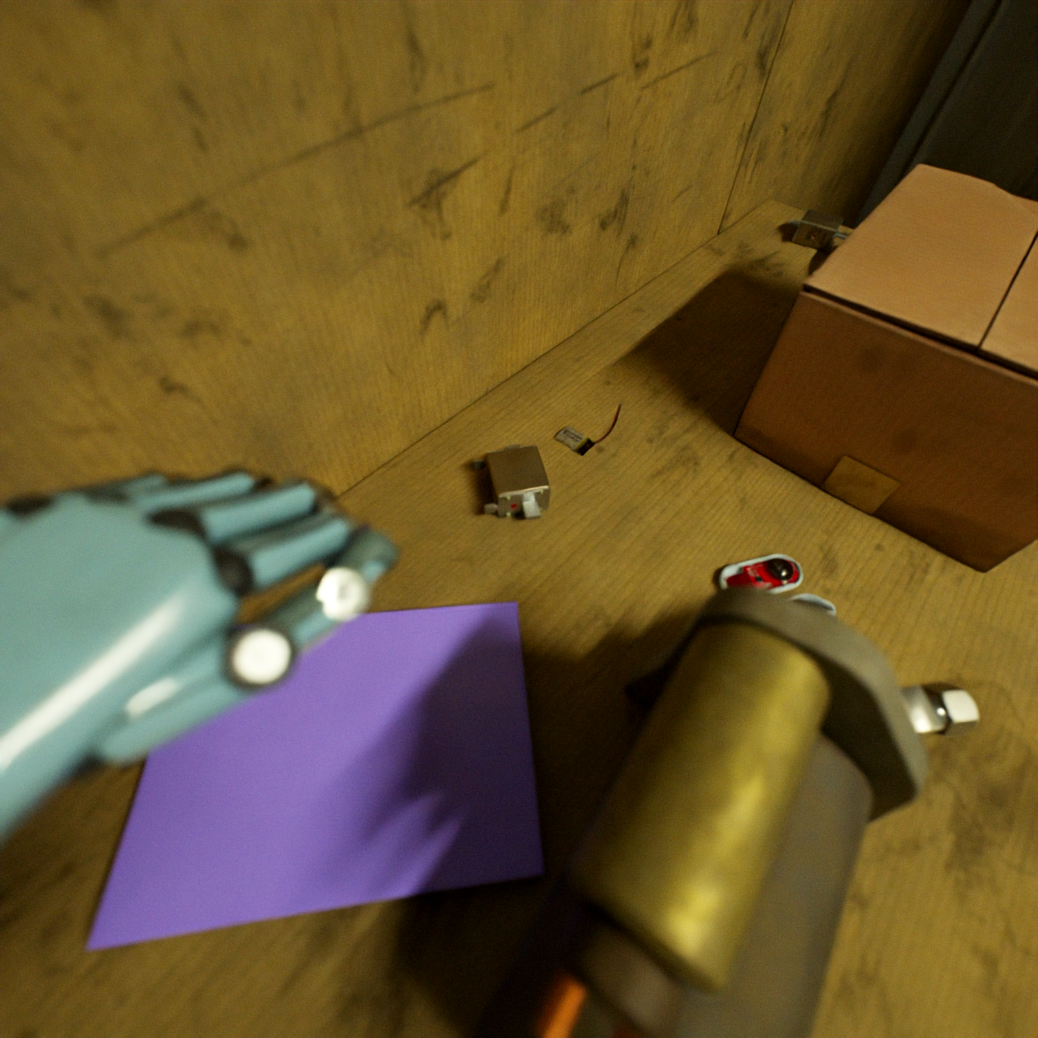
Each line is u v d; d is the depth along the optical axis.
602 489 0.459
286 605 0.179
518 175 0.398
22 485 0.264
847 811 0.224
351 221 0.316
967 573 0.429
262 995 0.261
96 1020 0.254
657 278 0.668
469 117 0.338
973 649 0.389
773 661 0.196
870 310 0.363
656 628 0.385
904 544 0.442
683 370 0.562
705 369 0.565
